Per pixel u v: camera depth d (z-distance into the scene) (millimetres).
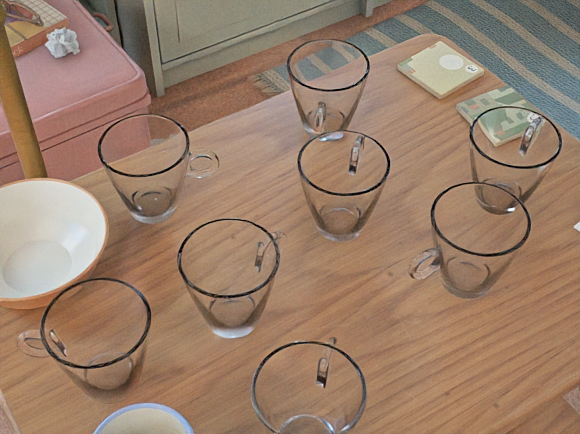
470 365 758
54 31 1279
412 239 854
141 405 621
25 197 844
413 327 785
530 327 784
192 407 733
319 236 858
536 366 757
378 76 1022
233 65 1864
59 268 824
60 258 832
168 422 633
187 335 781
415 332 781
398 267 831
